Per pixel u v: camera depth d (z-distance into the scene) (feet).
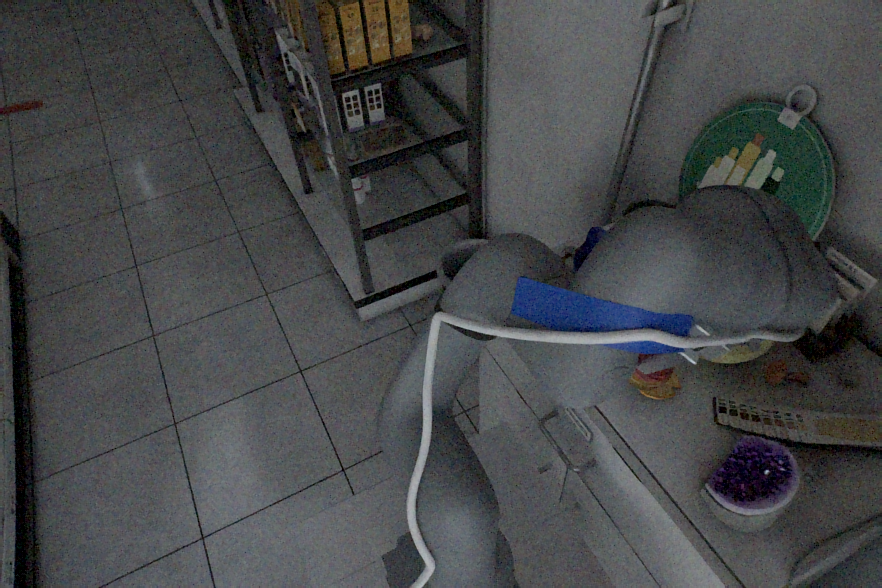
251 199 8.503
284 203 8.416
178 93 10.587
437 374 1.848
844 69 2.588
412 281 6.751
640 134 3.871
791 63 2.780
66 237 8.112
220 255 7.748
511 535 2.548
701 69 3.247
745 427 2.620
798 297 1.711
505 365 3.488
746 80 3.023
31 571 5.195
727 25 3.004
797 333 1.861
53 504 5.580
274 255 7.708
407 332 6.755
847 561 3.686
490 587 2.172
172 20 12.640
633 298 1.287
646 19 3.464
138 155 9.349
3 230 7.716
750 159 3.038
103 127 9.937
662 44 3.427
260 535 5.296
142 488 5.643
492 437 2.856
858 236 2.805
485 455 2.796
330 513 2.647
